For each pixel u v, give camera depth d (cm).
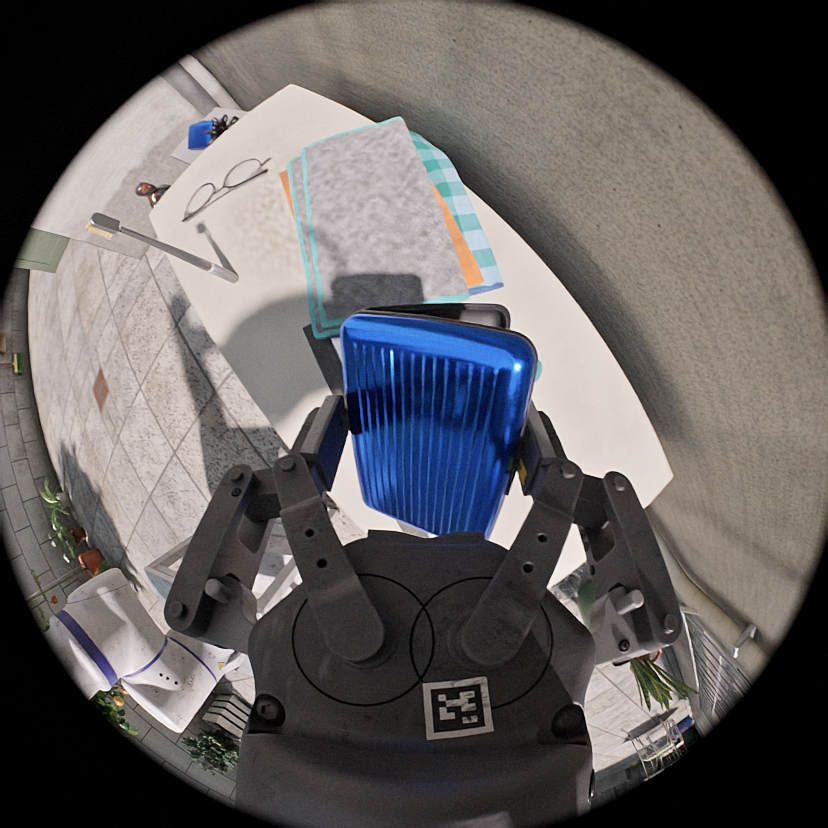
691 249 11.7
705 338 15.6
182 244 25.8
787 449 9.8
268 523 9.2
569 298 24.2
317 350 25.6
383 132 21.4
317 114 22.4
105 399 101.7
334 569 5.8
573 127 11.7
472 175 27.2
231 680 125.0
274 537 82.5
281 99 21.9
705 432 21.6
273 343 26.7
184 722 20.5
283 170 23.9
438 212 22.5
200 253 25.9
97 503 114.1
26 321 105.9
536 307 24.6
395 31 9.6
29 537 65.8
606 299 25.7
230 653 41.1
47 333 103.9
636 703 109.6
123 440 103.4
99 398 102.3
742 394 14.0
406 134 20.9
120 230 10.1
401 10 6.4
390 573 6.3
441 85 15.5
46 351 105.9
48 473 112.3
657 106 5.1
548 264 30.7
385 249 23.4
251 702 128.5
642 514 6.8
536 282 24.3
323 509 7.0
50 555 80.7
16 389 89.1
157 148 48.3
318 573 5.7
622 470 25.9
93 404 103.5
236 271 25.9
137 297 93.0
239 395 94.6
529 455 10.0
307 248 24.6
